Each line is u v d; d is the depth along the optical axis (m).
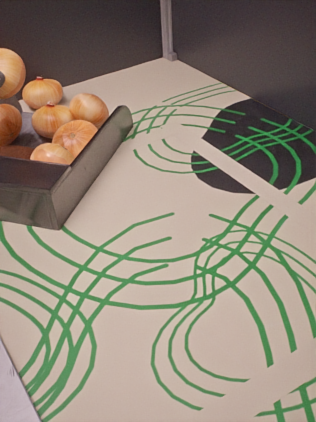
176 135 0.990
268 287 0.663
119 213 0.806
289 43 0.947
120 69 1.261
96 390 0.558
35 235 0.774
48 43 1.128
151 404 0.541
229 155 0.922
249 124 1.009
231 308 0.639
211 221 0.777
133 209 0.812
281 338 0.599
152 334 0.614
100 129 0.881
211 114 1.051
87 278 0.695
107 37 1.198
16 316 0.649
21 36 1.088
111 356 0.592
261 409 0.529
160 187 0.855
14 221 0.797
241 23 1.039
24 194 0.753
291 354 0.580
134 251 0.733
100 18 1.165
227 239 0.742
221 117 1.039
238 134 0.980
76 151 0.875
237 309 0.637
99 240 0.757
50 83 1.087
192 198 0.826
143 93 1.150
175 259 0.715
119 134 0.960
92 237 0.763
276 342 0.595
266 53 1.009
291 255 0.708
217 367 0.572
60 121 0.946
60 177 0.757
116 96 1.145
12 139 0.964
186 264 0.706
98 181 0.880
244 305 0.642
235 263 0.702
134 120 1.050
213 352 0.589
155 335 0.612
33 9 1.073
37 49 1.121
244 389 0.548
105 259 0.723
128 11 1.195
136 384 0.561
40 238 0.768
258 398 0.539
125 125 0.983
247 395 0.543
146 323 0.628
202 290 0.666
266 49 1.005
